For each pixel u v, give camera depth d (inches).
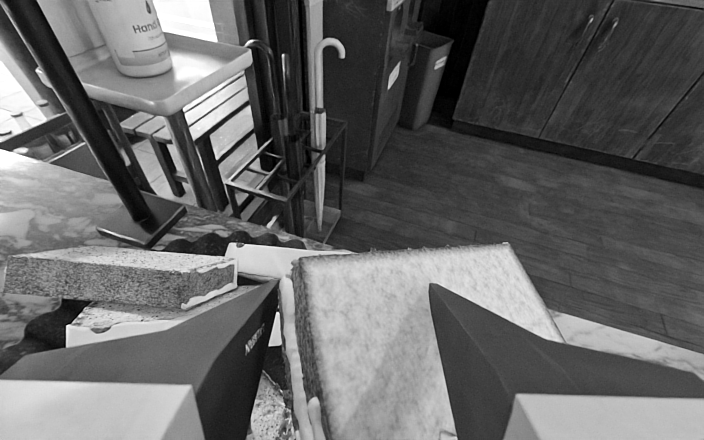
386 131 70.25
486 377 2.54
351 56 52.25
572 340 10.93
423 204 65.96
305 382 3.43
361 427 3.19
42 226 13.01
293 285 3.91
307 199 65.02
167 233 13.13
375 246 57.57
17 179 14.82
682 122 67.21
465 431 2.98
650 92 65.71
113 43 16.40
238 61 18.76
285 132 40.98
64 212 13.60
